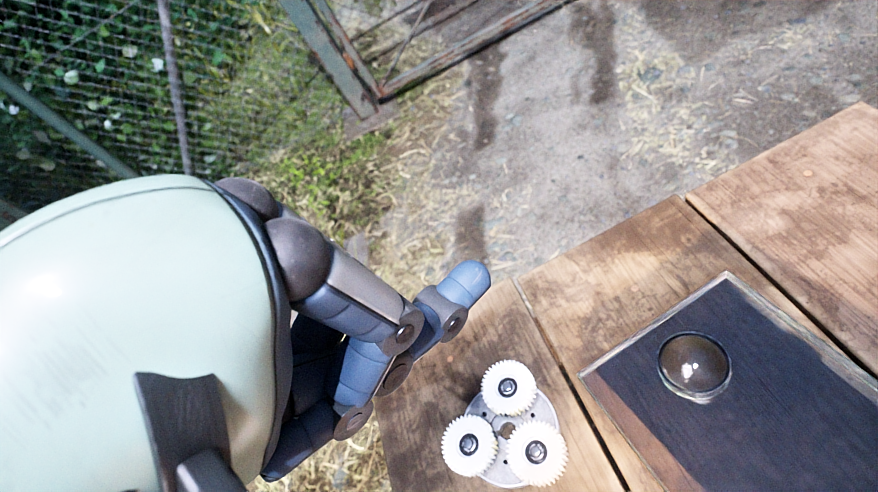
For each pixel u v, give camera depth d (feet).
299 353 0.503
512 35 7.508
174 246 0.264
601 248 1.545
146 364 0.255
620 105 5.600
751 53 5.260
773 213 1.378
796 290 1.234
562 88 6.246
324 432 0.456
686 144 4.906
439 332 0.604
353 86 7.359
